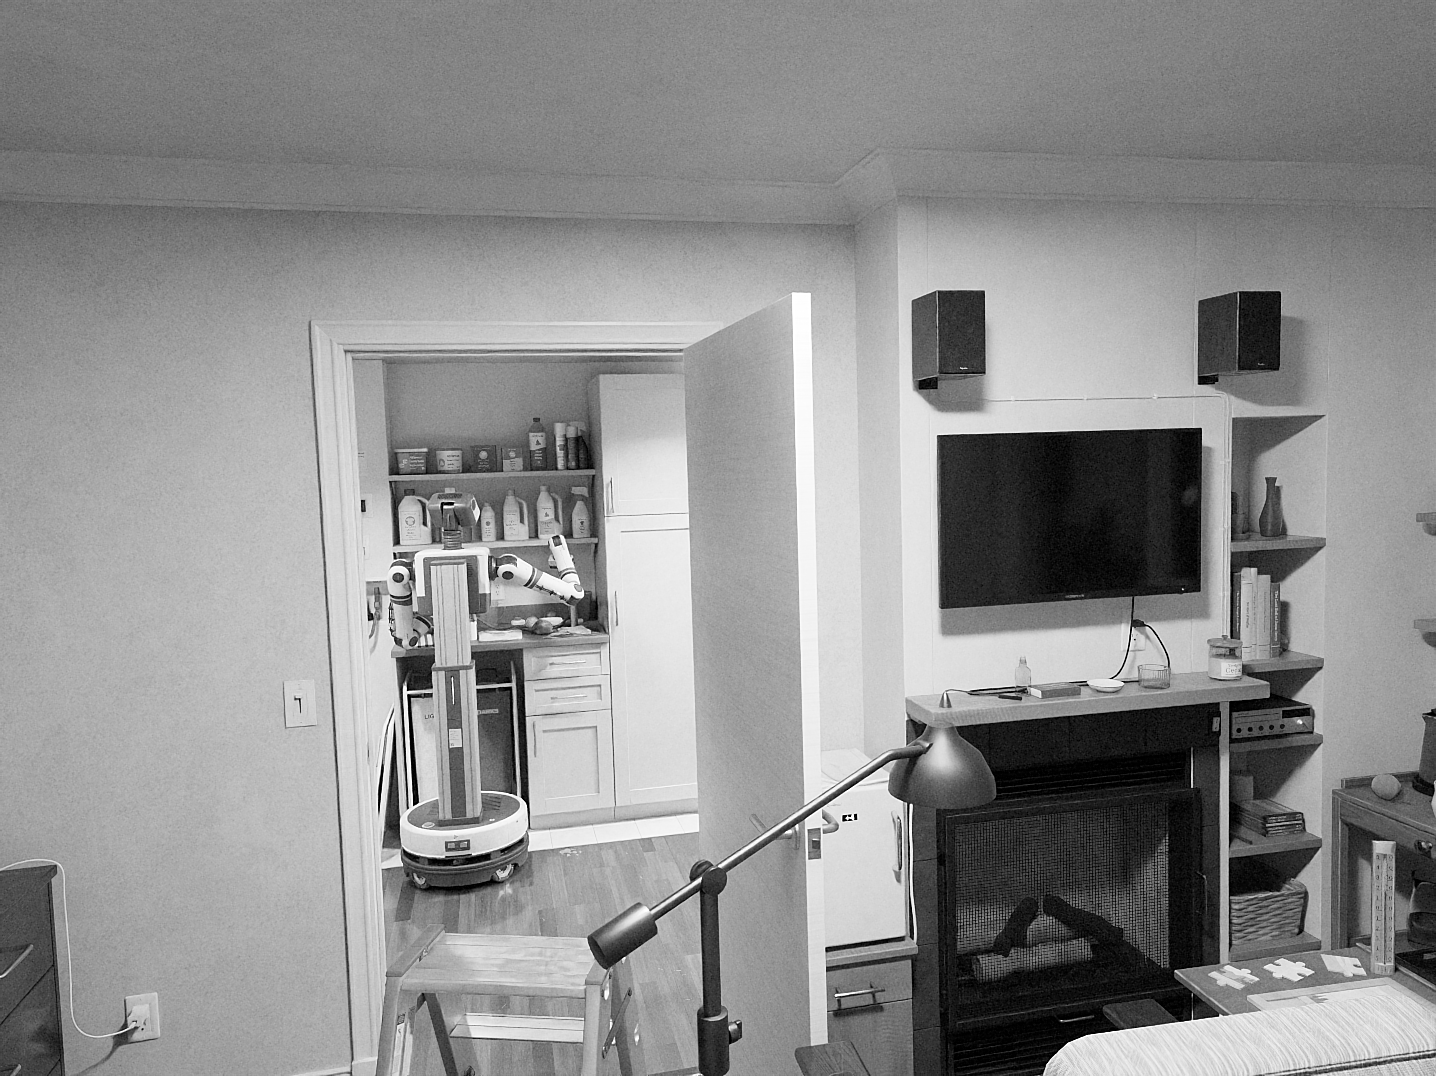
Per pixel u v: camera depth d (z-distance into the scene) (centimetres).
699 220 267.8
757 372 205.0
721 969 260.9
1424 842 253.2
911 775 138.2
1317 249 276.3
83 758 244.2
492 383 510.7
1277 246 273.5
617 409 468.6
